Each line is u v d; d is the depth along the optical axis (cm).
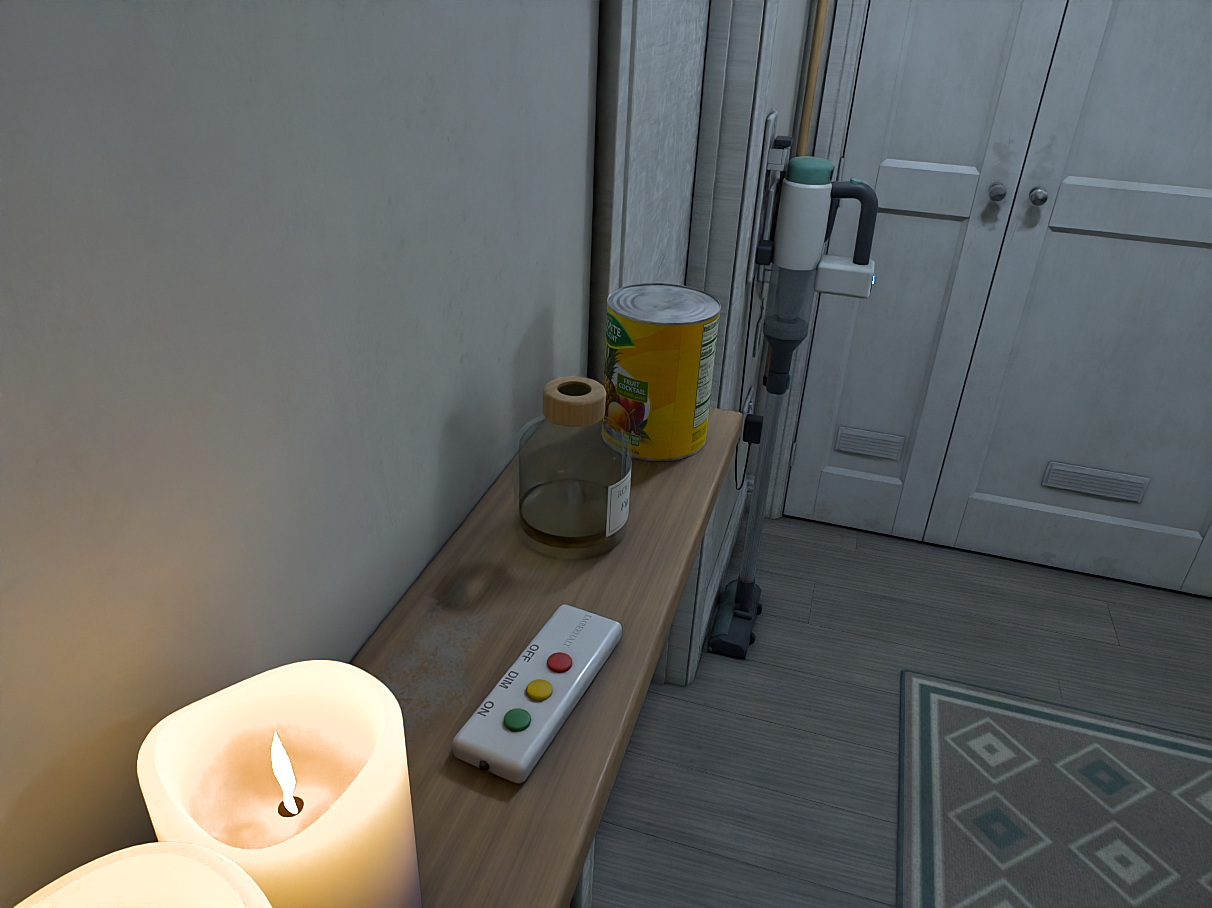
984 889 159.4
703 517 55.2
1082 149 196.4
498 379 55.6
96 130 23.8
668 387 58.0
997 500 240.6
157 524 28.8
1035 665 211.5
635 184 110.5
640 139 108.9
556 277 62.9
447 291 46.3
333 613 40.9
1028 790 178.8
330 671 29.6
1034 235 206.5
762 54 135.5
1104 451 226.3
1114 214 199.6
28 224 22.4
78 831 27.8
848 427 244.2
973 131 201.2
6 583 23.7
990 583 238.7
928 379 230.5
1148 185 195.7
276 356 33.2
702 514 55.3
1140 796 178.5
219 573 32.3
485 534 52.6
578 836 35.0
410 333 43.2
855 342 232.4
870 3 194.5
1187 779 182.7
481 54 45.1
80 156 23.5
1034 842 168.3
